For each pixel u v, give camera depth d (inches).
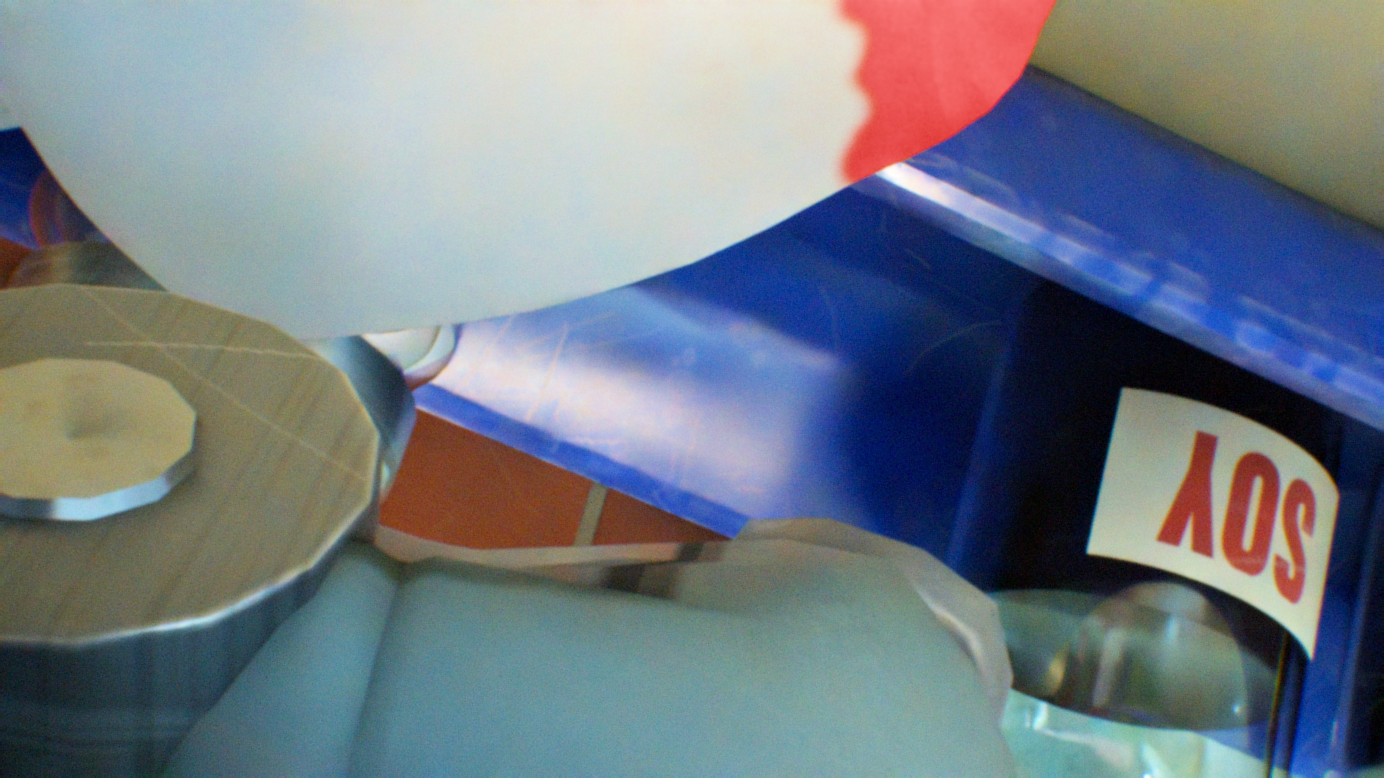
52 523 2.50
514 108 6.73
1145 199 11.88
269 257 7.22
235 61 6.42
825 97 7.13
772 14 6.57
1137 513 12.61
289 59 6.43
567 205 7.19
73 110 6.63
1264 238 12.13
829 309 15.07
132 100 6.55
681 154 7.18
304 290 7.40
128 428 2.62
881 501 15.26
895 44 6.89
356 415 2.73
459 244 7.23
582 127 6.86
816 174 7.55
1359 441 15.05
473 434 17.42
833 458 15.19
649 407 14.86
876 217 14.18
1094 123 12.05
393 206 7.01
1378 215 12.97
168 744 2.47
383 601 2.54
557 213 7.22
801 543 2.74
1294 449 13.02
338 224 7.07
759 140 7.31
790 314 15.05
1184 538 12.56
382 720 2.47
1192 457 12.76
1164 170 12.08
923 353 15.24
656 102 6.85
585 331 14.77
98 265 11.08
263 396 2.74
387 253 7.21
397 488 17.06
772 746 2.46
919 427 15.36
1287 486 12.93
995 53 7.24
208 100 6.56
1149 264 11.24
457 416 14.64
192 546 2.50
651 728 2.46
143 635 2.39
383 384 11.46
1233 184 12.31
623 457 14.80
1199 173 12.20
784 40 6.68
